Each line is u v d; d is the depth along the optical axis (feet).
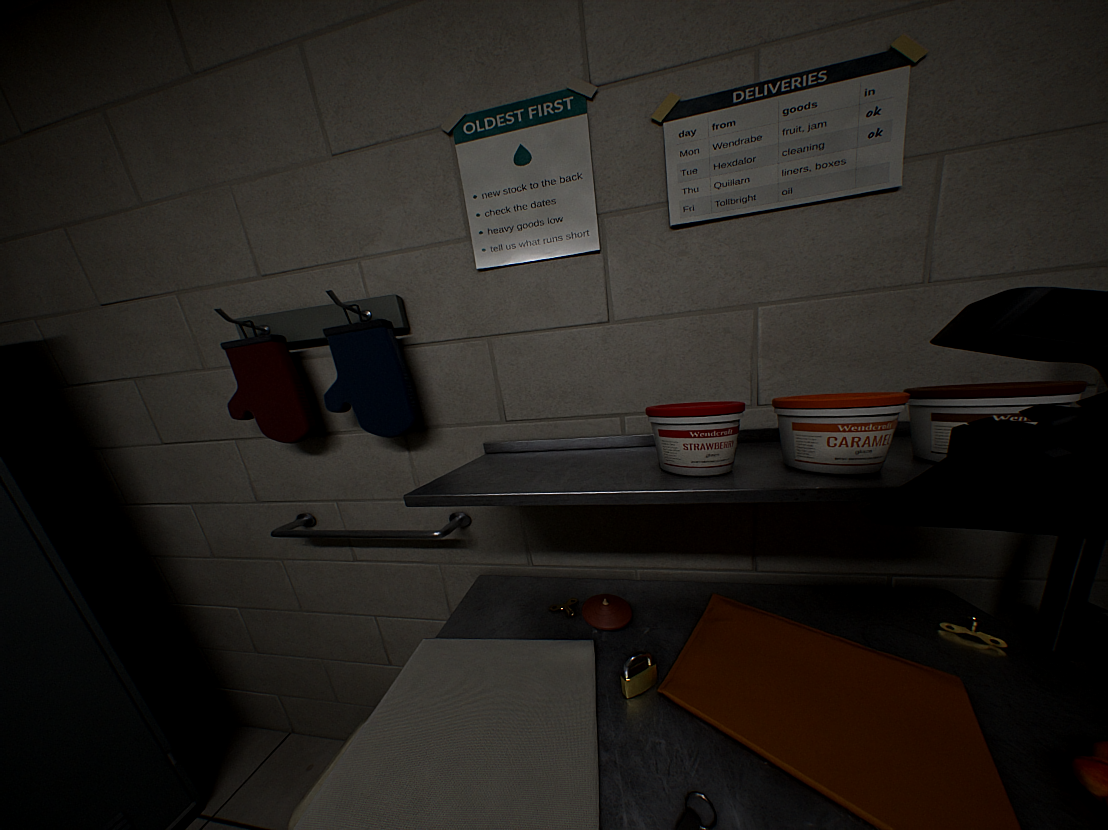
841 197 1.406
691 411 1.035
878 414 0.924
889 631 1.469
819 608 1.649
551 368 1.815
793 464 1.126
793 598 1.738
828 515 1.767
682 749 1.057
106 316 2.252
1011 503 0.467
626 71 1.415
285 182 1.796
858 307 1.495
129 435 2.514
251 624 2.866
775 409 1.143
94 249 2.122
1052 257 1.339
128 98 1.828
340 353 1.782
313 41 1.592
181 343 2.201
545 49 1.447
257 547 2.596
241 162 1.811
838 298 1.500
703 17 1.328
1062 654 1.455
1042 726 1.043
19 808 1.849
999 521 0.472
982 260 1.379
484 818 0.916
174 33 1.692
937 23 1.222
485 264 1.708
